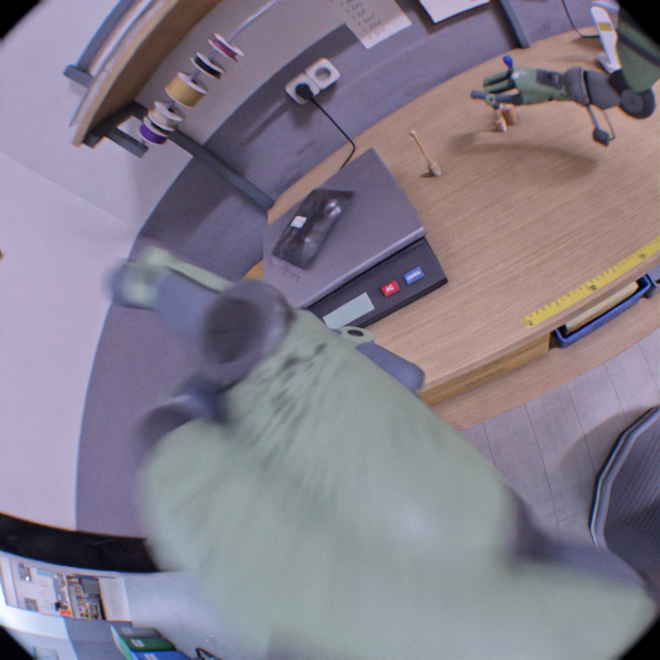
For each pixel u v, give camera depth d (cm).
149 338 78.0
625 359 74.4
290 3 39.3
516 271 34.7
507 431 99.2
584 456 74.8
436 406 105.8
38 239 54.0
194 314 5.8
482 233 40.0
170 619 177.4
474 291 38.1
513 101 29.2
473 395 98.1
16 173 47.3
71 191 66.7
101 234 74.5
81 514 40.7
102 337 65.1
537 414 93.6
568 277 29.4
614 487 48.7
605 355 69.7
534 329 30.9
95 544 38.5
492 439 102.0
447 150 50.3
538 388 83.3
